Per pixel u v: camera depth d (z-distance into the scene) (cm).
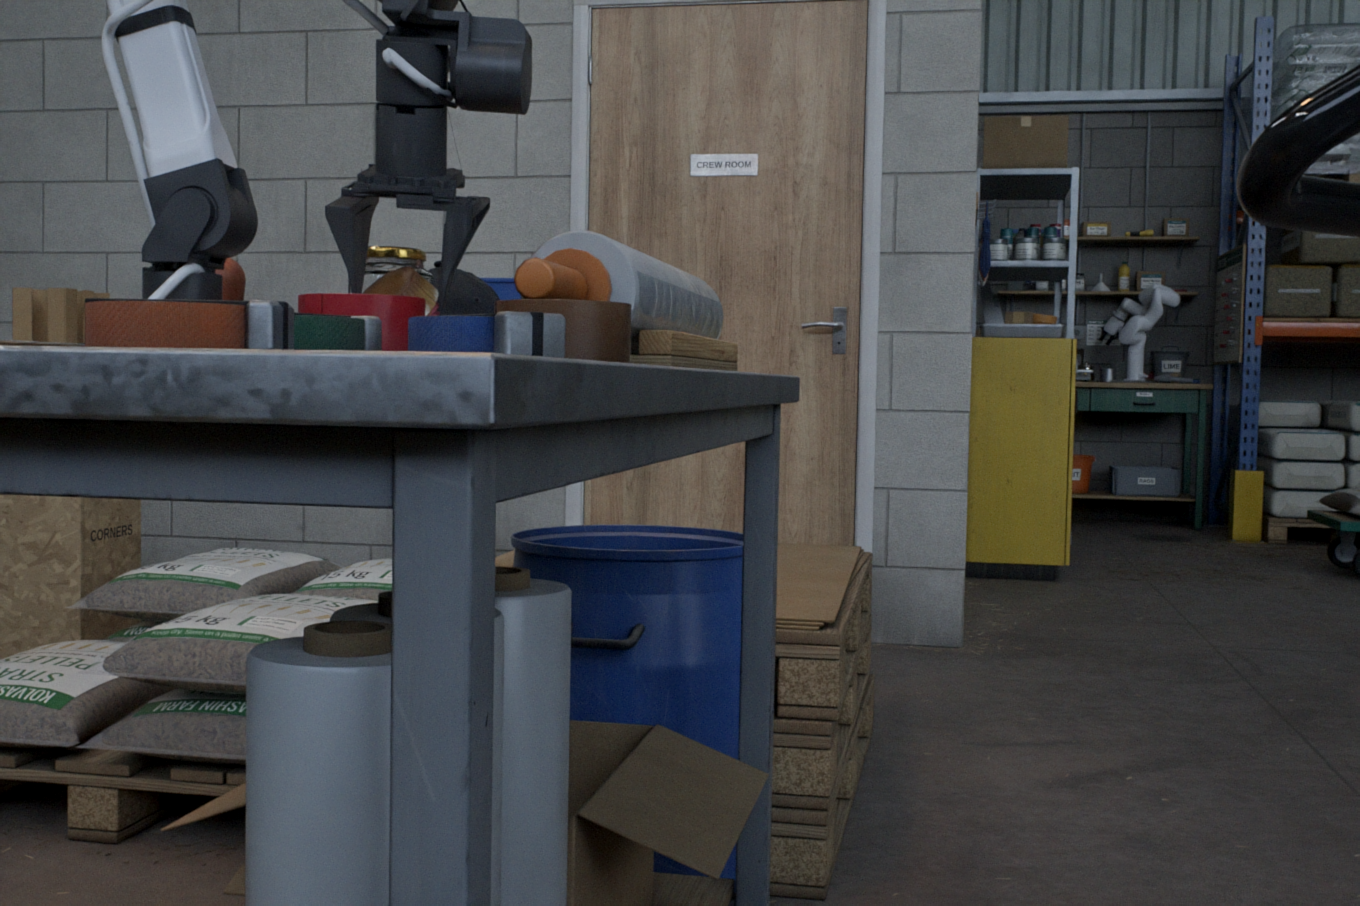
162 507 530.1
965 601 582.4
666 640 202.8
